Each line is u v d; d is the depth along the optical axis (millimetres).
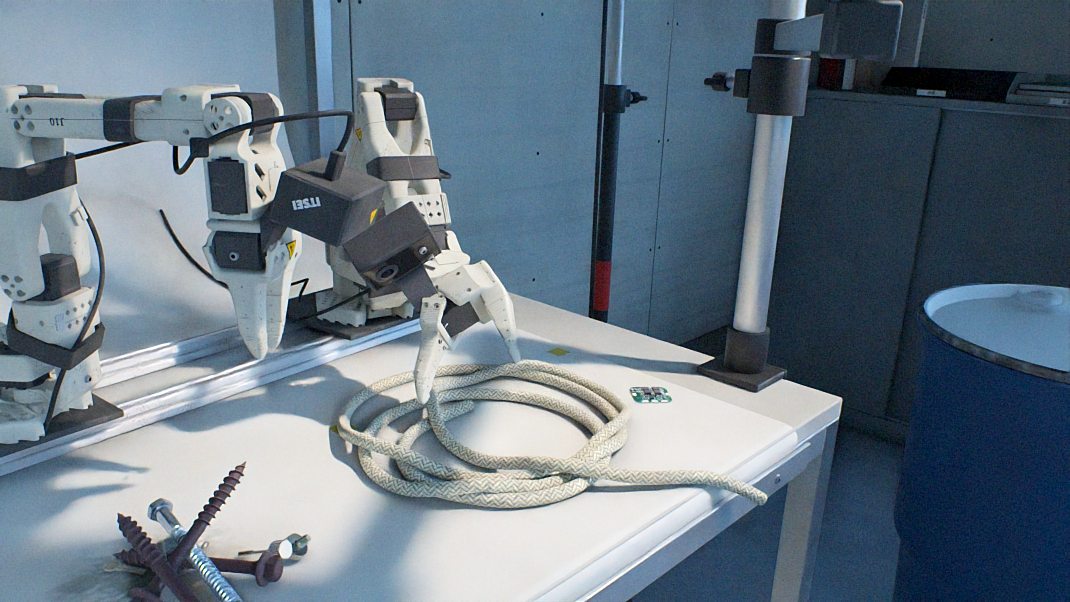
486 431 691
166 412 690
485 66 1558
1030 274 1944
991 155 1948
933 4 2370
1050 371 872
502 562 518
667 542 579
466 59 1521
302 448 651
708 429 708
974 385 960
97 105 508
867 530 1835
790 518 823
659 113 1997
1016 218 1939
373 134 728
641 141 1971
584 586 519
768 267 787
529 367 791
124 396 732
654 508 585
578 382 779
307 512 564
